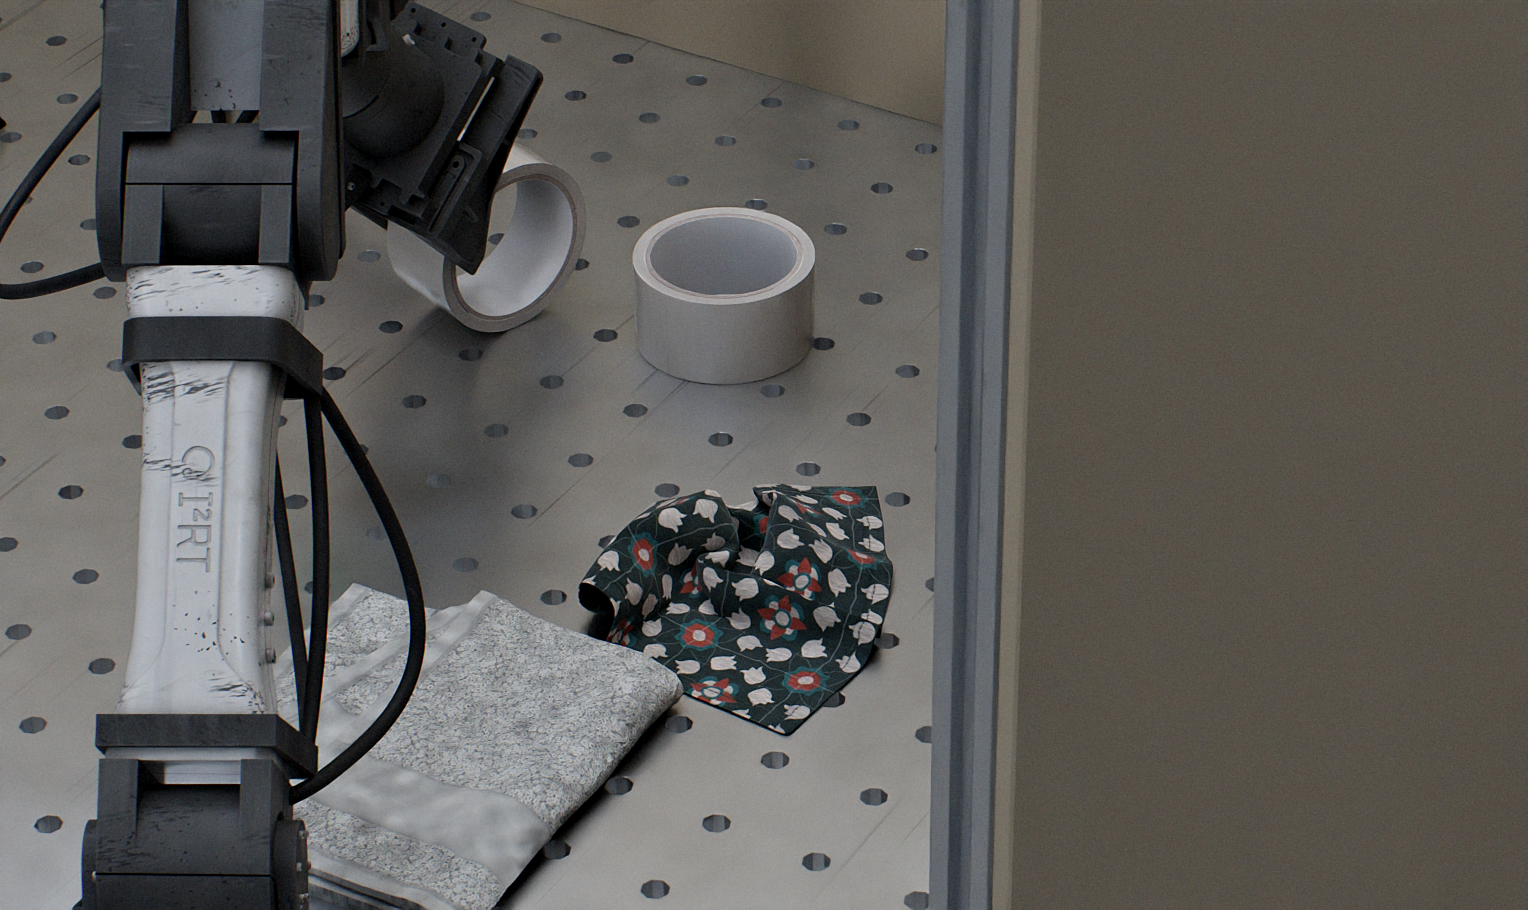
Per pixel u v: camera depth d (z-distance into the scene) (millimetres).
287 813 1467
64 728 1716
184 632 1441
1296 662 1239
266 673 1463
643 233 2083
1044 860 1078
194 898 1415
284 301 1484
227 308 1477
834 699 1765
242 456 1463
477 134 1896
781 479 1898
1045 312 965
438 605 1803
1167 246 1029
